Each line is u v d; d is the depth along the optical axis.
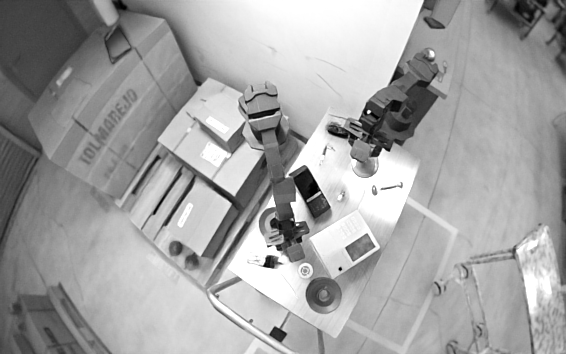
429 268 1.646
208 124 1.369
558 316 0.655
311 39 1.034
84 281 1.617
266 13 1.026
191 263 1.578
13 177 1.733
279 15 1.000
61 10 1.493
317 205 0.956
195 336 1.523
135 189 1.858
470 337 1.437
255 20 1.103
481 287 1.563
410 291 1.600
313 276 0.912
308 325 1.553
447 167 1.901
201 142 1.503
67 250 1.699
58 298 1.464
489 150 1.954
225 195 1.687
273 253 0.942
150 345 1.482
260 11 1.032
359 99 1.197
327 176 1.037
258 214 1.805
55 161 1.009
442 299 1.562
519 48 2.569
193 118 1.562
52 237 1.733
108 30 1.294
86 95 1.093
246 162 1.452
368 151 0.612
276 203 0.705
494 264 1.614
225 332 1.538
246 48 1.345
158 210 1.675
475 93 2.179
